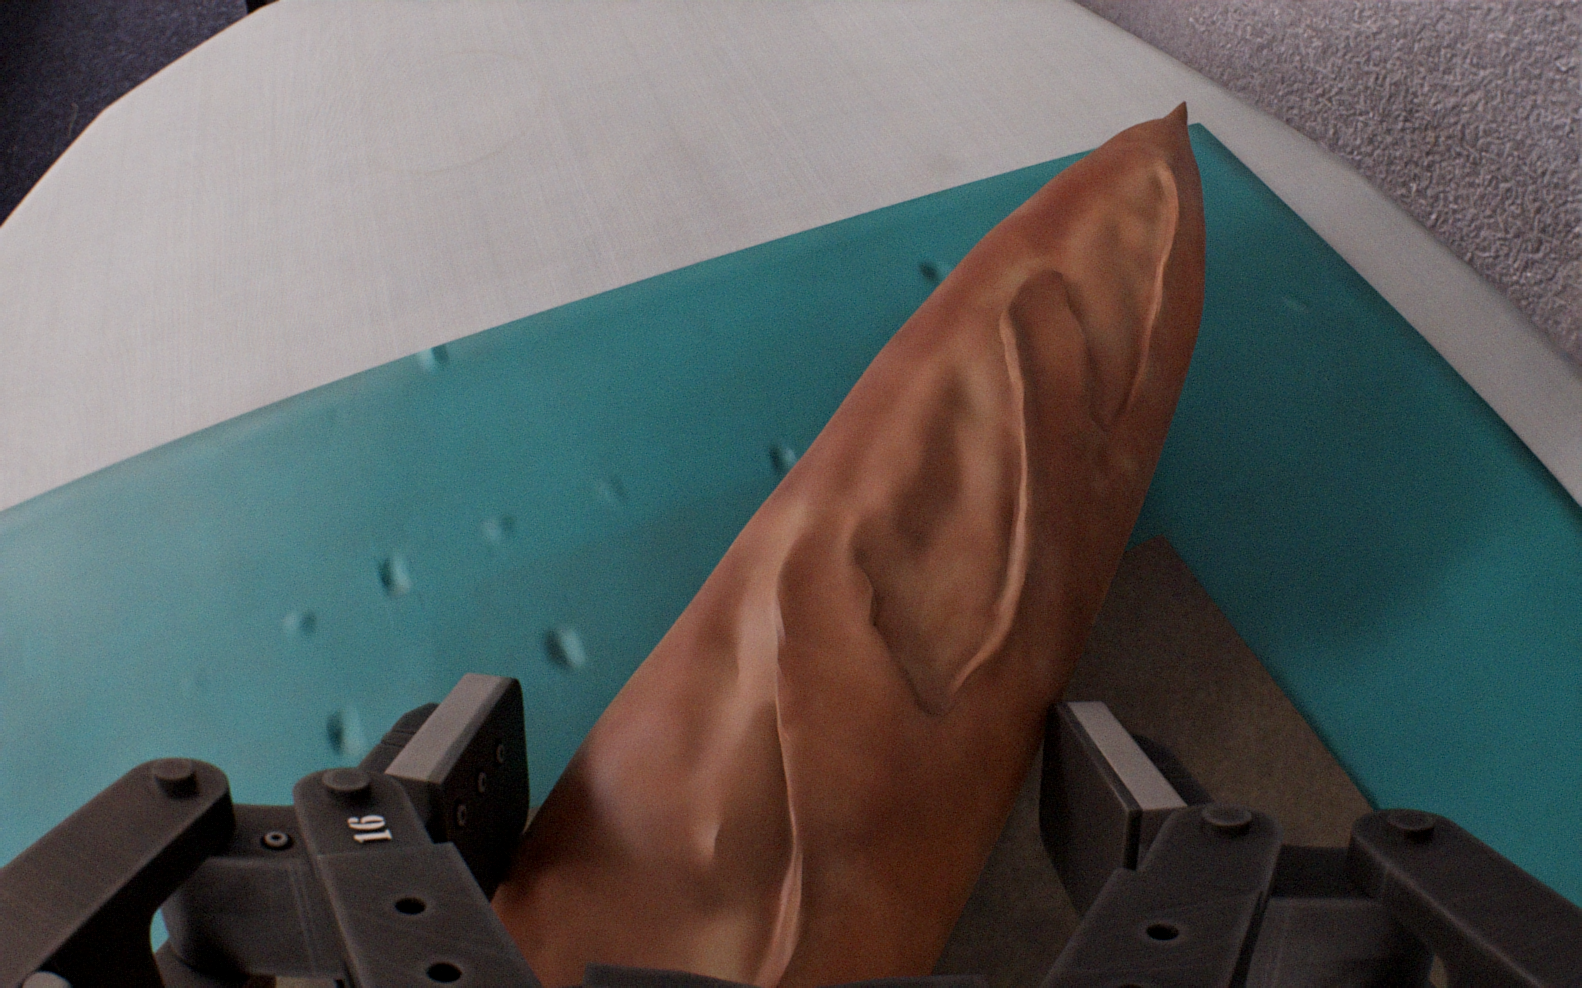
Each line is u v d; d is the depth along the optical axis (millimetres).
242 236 201
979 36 292
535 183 227
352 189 217
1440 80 411
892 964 109
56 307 175
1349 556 192
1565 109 364
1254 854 93
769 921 105
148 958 52
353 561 157
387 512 164
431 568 160
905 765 121
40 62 1524
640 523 174
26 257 182
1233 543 191
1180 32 541
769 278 217
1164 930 71
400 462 172
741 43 274
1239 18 501
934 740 125
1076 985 63
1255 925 78
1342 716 170
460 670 149
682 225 225
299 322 189
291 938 71
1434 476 208
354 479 167
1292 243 250
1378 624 183
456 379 186
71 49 1564
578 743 146
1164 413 180
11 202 1266
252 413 171
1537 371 236
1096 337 177
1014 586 142
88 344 172
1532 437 221
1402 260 255
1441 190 429
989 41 291
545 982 94
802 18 286
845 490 148
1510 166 394
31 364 164
